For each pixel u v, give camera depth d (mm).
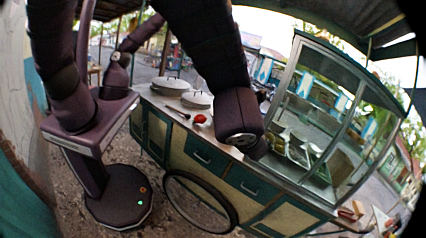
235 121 158
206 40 126
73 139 262
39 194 361
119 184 844
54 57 111
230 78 180
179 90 1014
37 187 353
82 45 291
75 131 270
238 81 185
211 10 93
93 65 2062
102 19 3429
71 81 204
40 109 849
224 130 165
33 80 613
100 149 312
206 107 950
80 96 256
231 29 113
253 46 6036
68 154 412
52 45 89
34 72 622
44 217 279
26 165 301
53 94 172
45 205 375
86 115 284
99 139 306
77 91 245
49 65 115
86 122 293
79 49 291
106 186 780
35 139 569
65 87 192
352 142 331
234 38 121
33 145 498
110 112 417
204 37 123
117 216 623
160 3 84
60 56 124
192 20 103
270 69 7210
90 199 626
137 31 470
